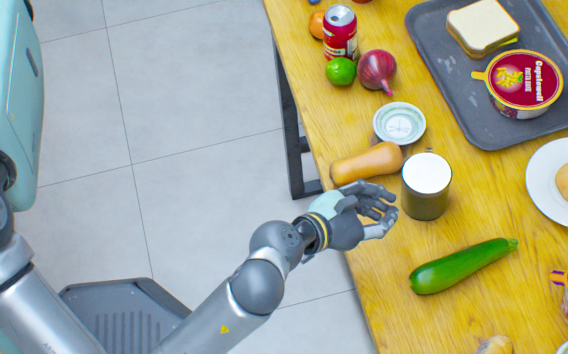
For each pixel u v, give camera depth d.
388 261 1.554
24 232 2.758
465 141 1.678
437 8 1.851
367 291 1.526
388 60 1.705
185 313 2.335
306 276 2.615
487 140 1.672
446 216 1.594
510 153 1.657
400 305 1.508
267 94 2.985
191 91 3.014
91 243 2.722
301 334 2.518
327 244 1.324
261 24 3.156
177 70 3.067
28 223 2.775
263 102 2.968
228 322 1.208
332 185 1.645
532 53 1.709
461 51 1.791
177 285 2.626
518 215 1.586
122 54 3.124
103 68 3.095
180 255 2.679
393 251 1.564
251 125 2.921
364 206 1.451
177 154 2.878
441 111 1.719
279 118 2.929
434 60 1.783
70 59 3.128
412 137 1.676
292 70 1.797
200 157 2.866
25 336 1.227
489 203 1.603
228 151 2.871
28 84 1.383
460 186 1.626
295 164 2.605
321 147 1.692
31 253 1.240
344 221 1.336
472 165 1.648
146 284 2.378
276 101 2.967
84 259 2.693
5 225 1.218
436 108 1.724
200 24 3.175
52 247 2.723
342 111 1.734
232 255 2.668
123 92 3.031
